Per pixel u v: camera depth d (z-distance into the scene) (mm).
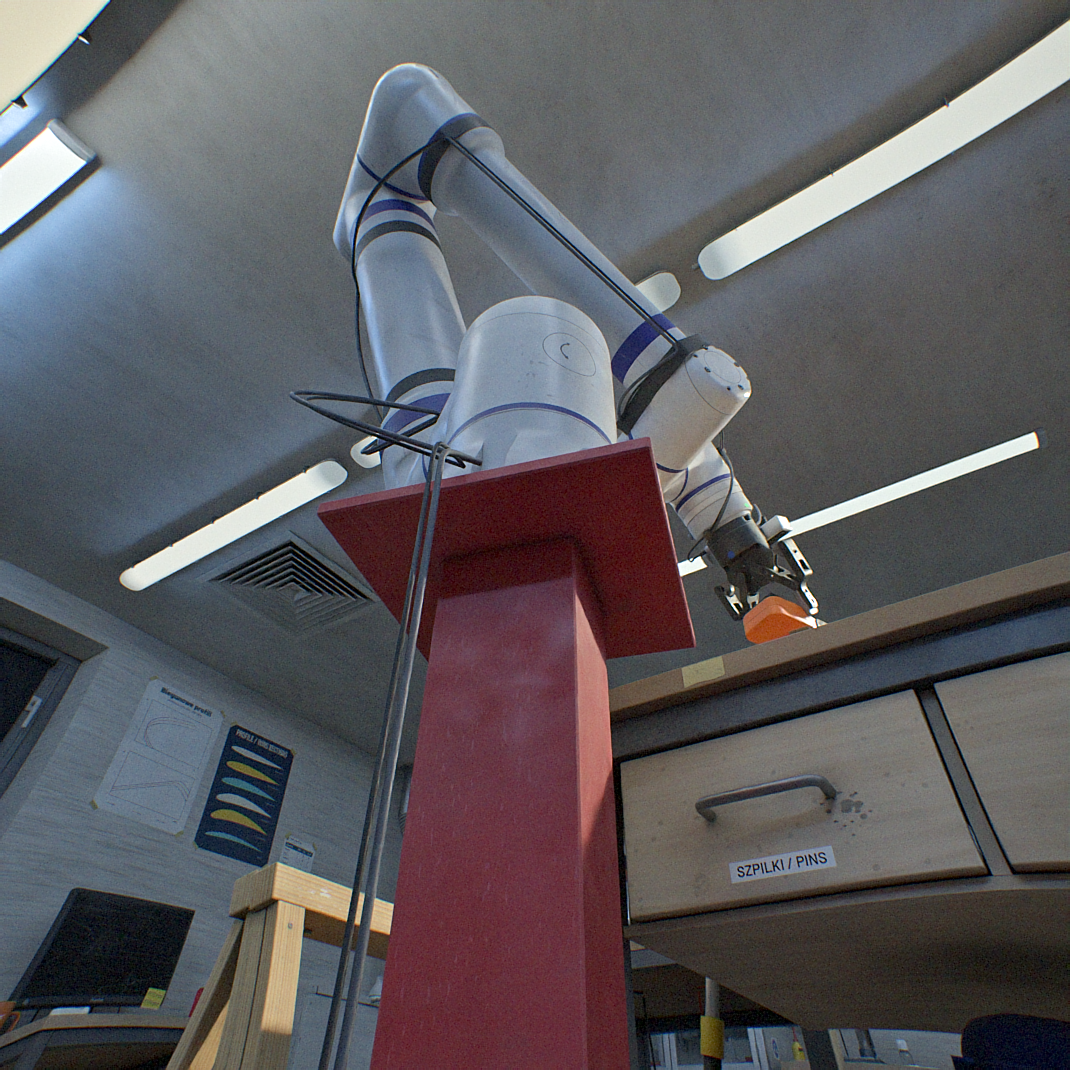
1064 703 568
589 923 349
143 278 2089
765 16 1625
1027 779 553
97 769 3043
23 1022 2680
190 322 2192
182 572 3090
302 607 3266
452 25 1633
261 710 3833
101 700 3151
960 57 1698
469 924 351
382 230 993
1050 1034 592
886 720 630
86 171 1885
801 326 2189
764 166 1848
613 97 1734
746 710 699
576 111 1756
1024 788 550
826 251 2014
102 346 2259
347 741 4269
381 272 952
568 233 932
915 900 565
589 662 471
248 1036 805
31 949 2723
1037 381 2338
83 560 3033
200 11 1641
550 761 394
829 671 676
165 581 3137
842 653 672
